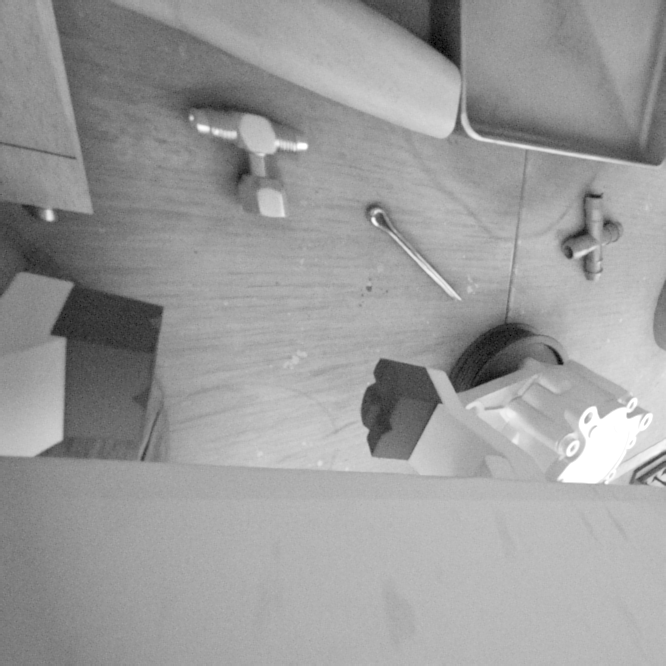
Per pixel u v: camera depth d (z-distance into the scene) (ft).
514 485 0.225
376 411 0.315
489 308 1.069
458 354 1.071
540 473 0.293
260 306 0.705
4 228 0.459
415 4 0.653
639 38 0.973
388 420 0.300
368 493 0.165
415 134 0.745
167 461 0.668
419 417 0.299
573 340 1.402
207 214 0.601
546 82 0.861
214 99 0.551
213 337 0.679
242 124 0.552
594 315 1.417
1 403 0.164
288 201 0.662
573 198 1.089
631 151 1.137
